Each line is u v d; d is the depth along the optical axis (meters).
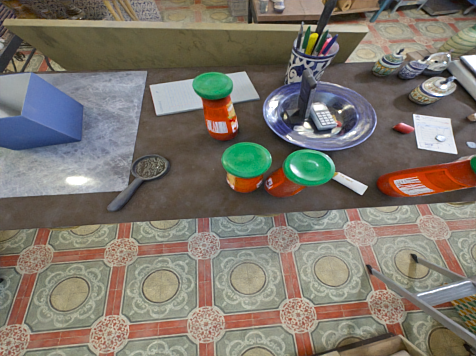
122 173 0.331
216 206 0.310
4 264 1.074
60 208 0.305
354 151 0.359
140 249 1.119
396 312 1.007
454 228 1.199
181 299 1.017
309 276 1.073
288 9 0.981
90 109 0.392
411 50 1.967
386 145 0.366
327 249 1.135
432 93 0.376
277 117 0.340
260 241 1.148
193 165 0.341
